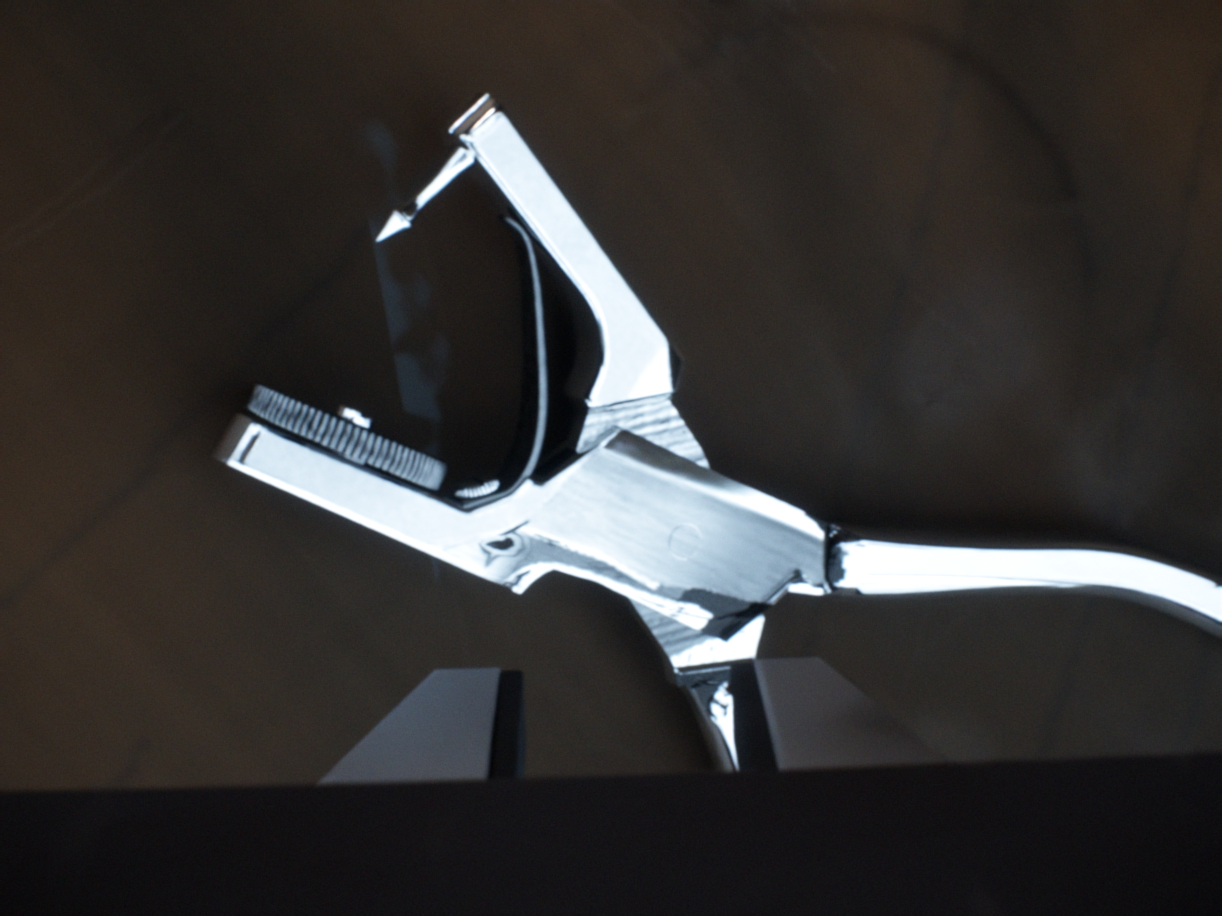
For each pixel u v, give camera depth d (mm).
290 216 275
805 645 302
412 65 277
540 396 273
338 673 282
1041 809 107
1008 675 312
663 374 277
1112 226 310
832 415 299
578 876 102
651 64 287
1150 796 108
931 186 301
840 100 295
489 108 266
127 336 270
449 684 223
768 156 293
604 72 285
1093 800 108
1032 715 313
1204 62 312
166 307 271
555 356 287
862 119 296
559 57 283
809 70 294
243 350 274
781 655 301
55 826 109
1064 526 312
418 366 281
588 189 286
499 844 106
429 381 282
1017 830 105
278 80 272
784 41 292
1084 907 97
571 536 275
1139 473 315
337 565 281
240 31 270
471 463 285
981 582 298
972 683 310
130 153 268
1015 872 101
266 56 272
